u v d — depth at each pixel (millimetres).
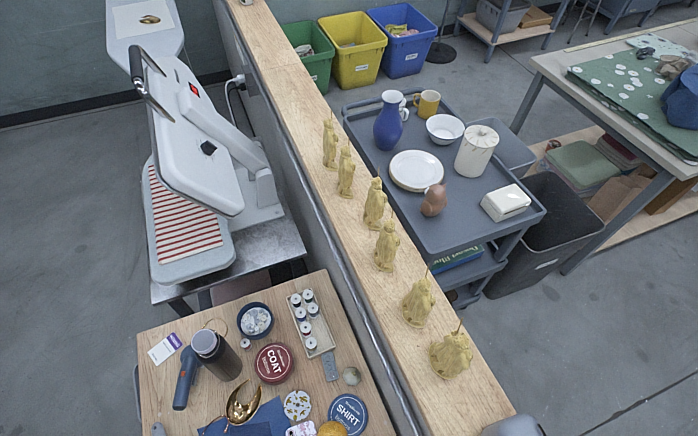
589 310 1897
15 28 2336
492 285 1832
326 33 2839
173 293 1152
